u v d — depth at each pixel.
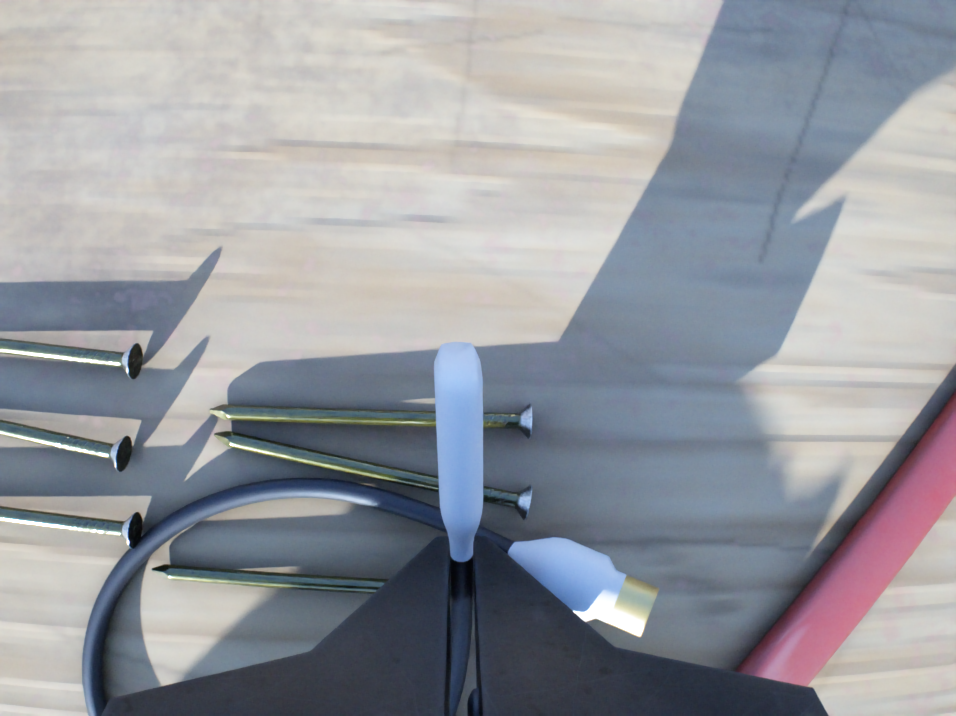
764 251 0.147
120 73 0.139
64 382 0.134
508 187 0.144
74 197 0.136
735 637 0.141
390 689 0.079
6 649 0.129
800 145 0.150
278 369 0.138
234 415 0.133
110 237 0.137
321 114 0.142
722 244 0.147
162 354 0.136
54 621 0.130
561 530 0.140
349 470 0.134
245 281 0.138
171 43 0.140
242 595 0.134
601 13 0.148
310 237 0.140
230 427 0.136
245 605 0.134
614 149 0.146
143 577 0.133
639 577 0.141
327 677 0.081
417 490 0.138
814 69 0.152
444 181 0.143
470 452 0.101
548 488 0.140
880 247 0.150
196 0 0.141
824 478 0.145
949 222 0.152
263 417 0.134
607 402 0.142
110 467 0.134
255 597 0.134
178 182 0.138
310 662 0.085
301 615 0.135
